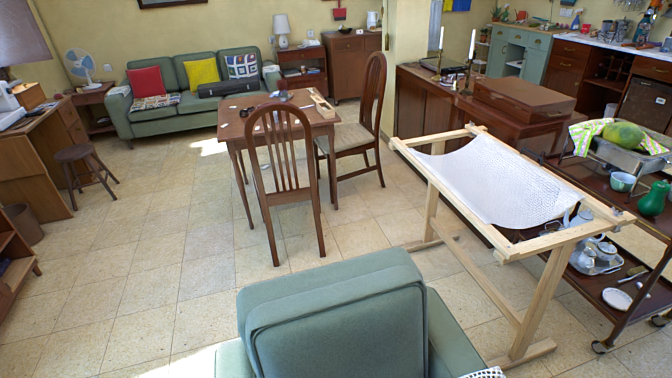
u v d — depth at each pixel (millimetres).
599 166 1544
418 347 903
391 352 869
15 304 1904
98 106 4003
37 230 2365
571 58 3408
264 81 4232
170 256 2193
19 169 2283
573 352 1509
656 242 2054
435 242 2132
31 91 2637
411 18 2705
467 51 5074
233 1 3861
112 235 2407
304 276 925
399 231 2286
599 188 1397
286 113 1564
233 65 3845
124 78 3935
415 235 2243
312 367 792
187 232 2394
